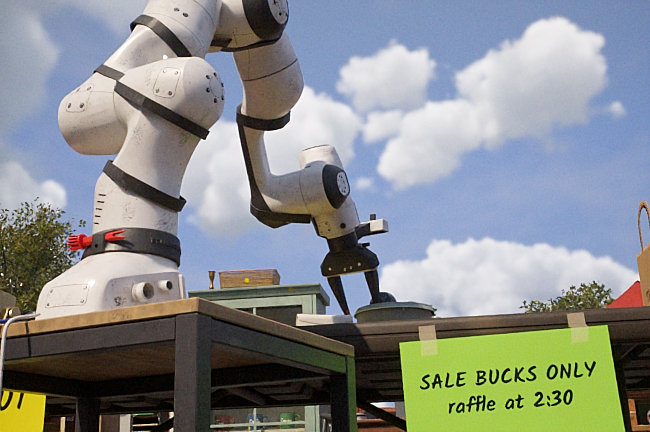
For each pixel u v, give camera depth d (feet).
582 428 4.076
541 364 4.197
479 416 4.163
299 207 5.519
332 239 5.862
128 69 4.097
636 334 4.183
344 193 5.583
